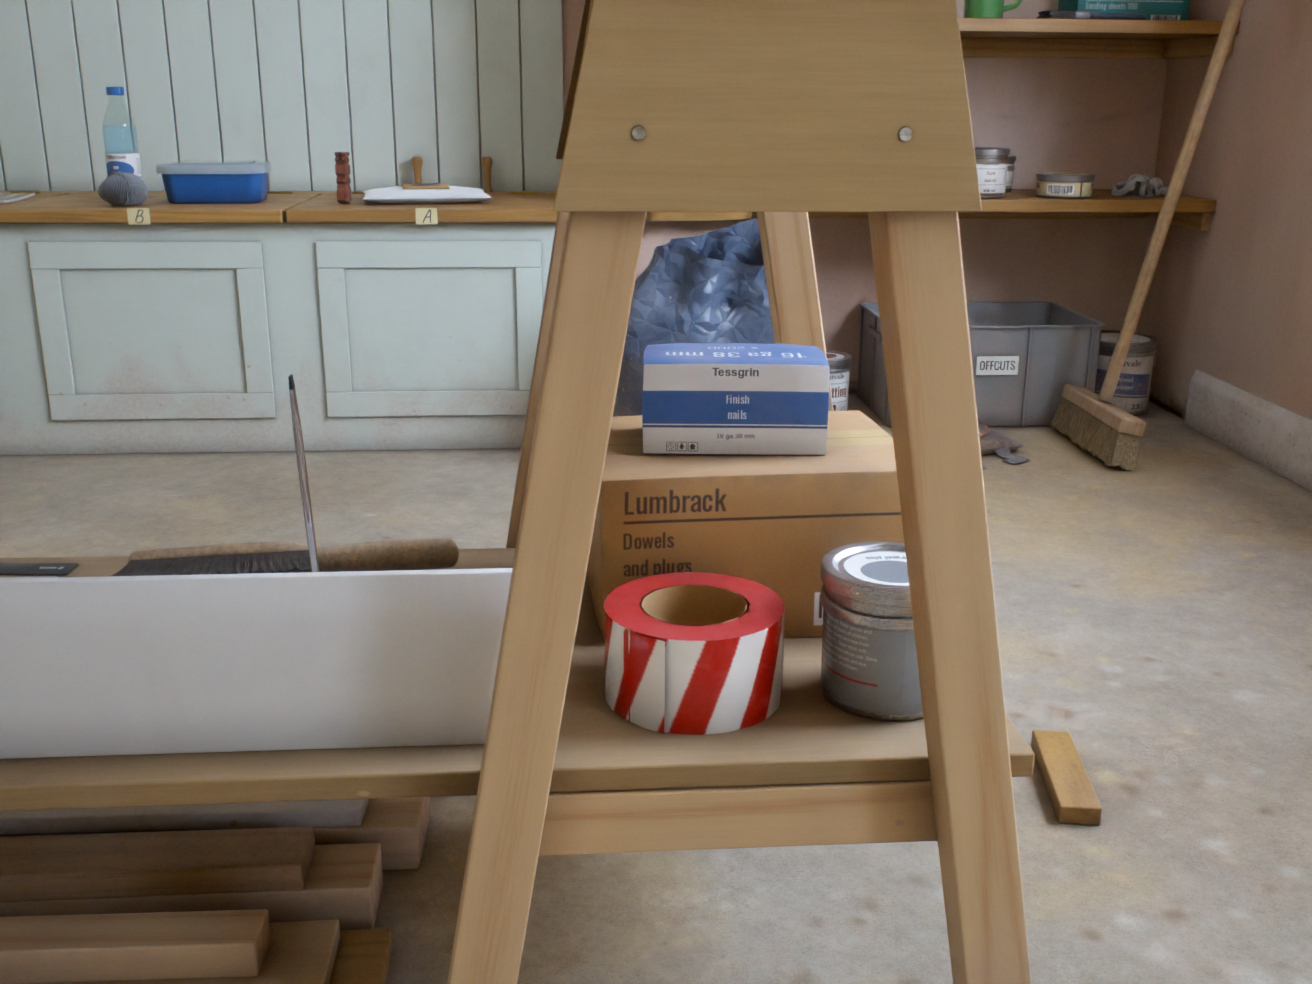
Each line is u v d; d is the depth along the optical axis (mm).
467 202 2568
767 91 666
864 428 1133
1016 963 856
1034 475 2424
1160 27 2572
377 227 2434
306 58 2745
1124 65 2890
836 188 684
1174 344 2886
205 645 835
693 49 657
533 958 1067
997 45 2837
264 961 1002
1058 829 1259
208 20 2709
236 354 2485
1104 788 1334
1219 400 2656
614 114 664
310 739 860
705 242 2449
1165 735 1445
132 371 2479
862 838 870
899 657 889
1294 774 1364
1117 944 1090
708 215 2553
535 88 2798
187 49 2722
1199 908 1139
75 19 2688
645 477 988
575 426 725
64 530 2088
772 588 1027
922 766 860
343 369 2503
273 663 842
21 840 1104
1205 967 1062
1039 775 1359
